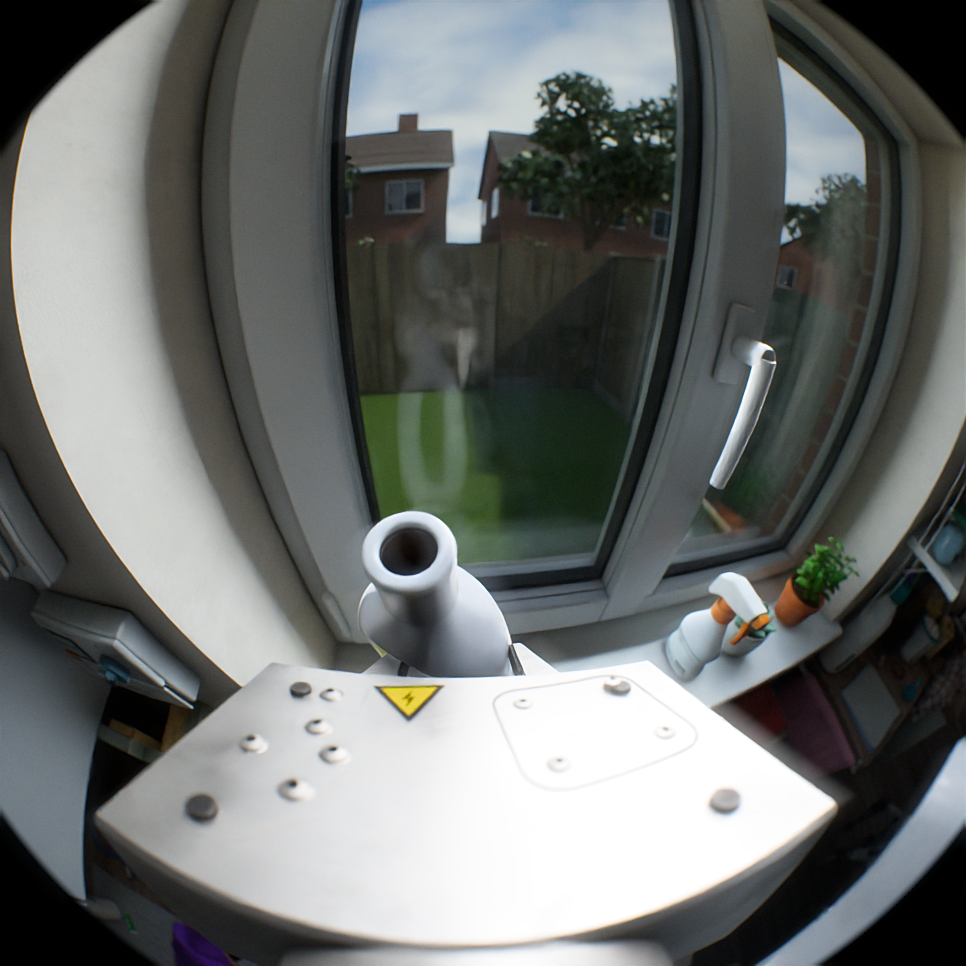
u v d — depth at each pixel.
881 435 0.346
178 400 0.166
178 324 0.154
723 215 0.170
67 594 0.123
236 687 0.203
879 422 0.347
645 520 0.346
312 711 0.064
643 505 0.348
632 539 0.373
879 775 0.521
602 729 0.062
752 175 0.143
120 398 0.113
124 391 0.115
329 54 0.082
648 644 0.467
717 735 0.051
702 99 0.124
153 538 0.140
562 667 0.443
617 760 0.050
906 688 0.337
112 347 0.100
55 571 0.090
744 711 0.493
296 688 0.071
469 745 0.059
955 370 0.163
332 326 0.213
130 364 0.117
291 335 0.193
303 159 0.126
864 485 0.392
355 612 0.373
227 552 0.222
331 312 0.208
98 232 0.063
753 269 0.193
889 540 0.330
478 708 0.074
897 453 0.313
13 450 0.060
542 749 0.057
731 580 0.341
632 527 0.377
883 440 0.342
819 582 0.389
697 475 0.316
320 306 0.187
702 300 0.222
